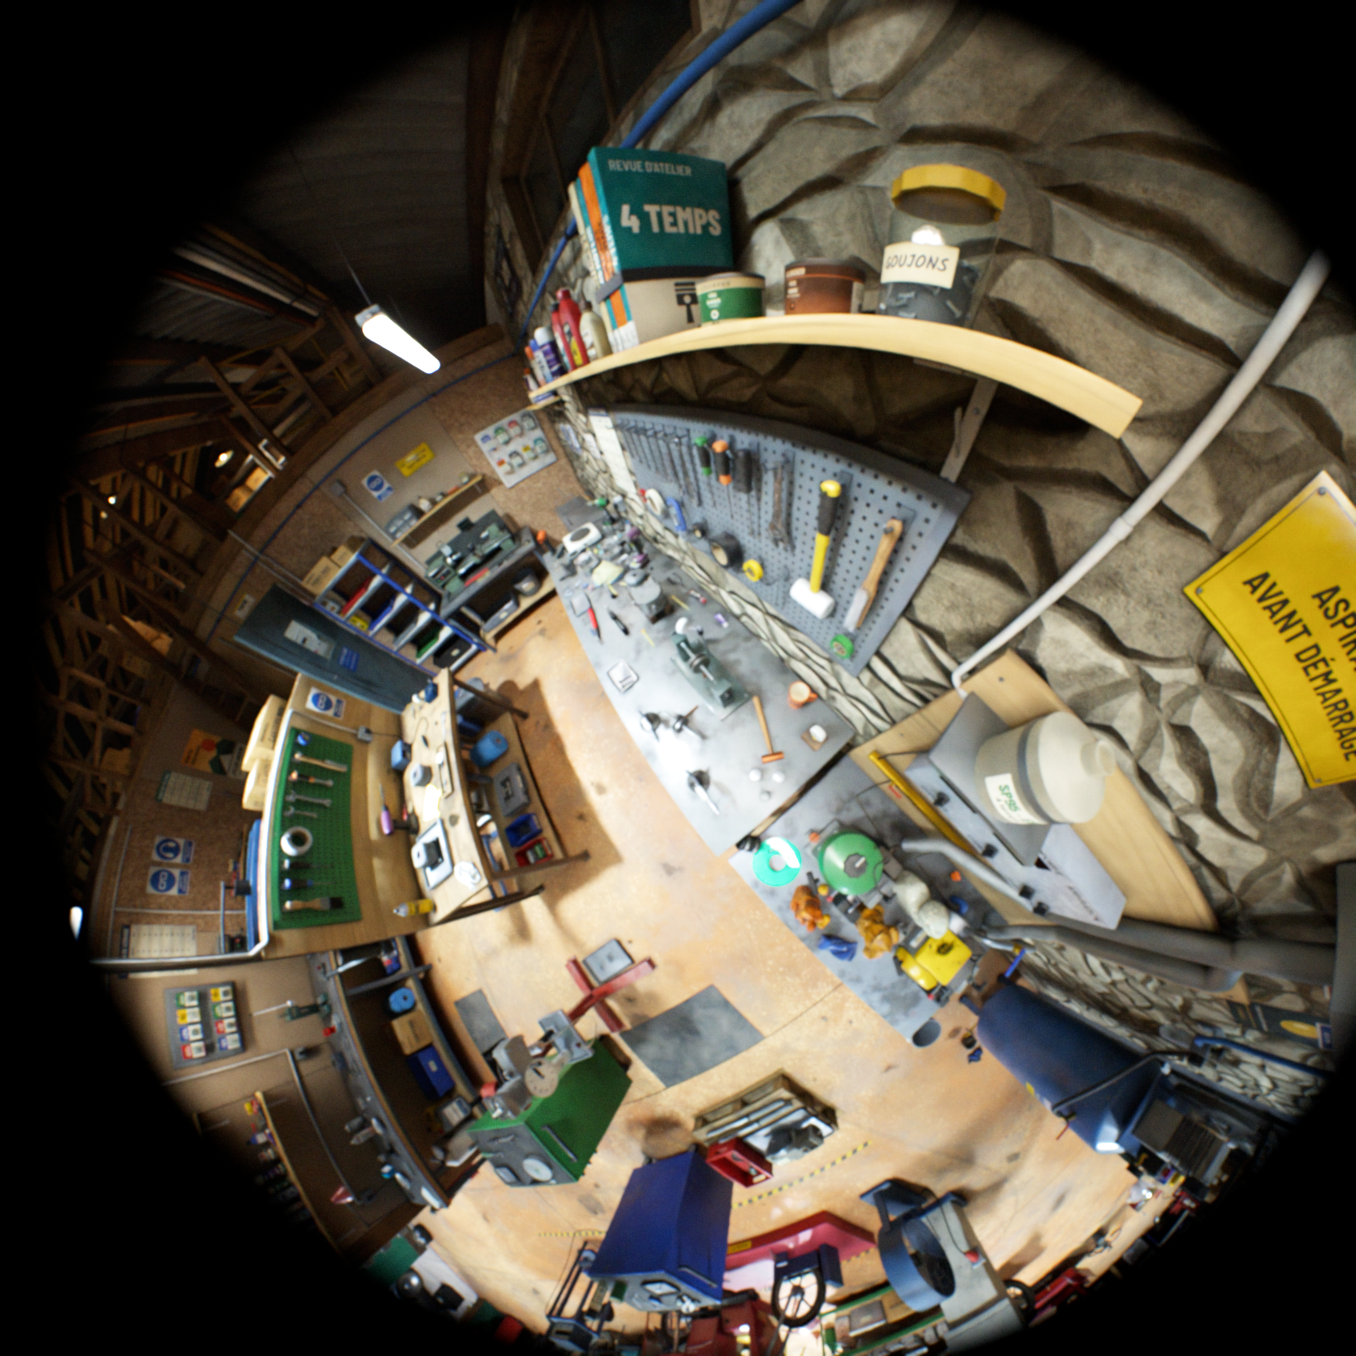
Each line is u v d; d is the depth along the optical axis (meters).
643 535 1.656
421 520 1.352
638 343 0.223
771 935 1.274
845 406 0.287
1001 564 0.268
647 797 1.732
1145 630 0.139
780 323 0.114
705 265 0.163
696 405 0.492
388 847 0.650
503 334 0.896
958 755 0.349
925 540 0.329
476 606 2.380
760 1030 0.950
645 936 1.284
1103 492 0.123
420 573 1.688
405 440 0.944
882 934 0.592
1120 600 0.155
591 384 0.746
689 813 0.884
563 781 1.795
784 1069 0.785
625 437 0.772
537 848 1.343
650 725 0.947
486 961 1.064
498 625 2.385
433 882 0.688
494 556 2.053
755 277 0.136
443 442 1.185
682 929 1.311
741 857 0.950
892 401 0.237
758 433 0.420
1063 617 0.227
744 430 0.438
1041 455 0.154
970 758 0.344
